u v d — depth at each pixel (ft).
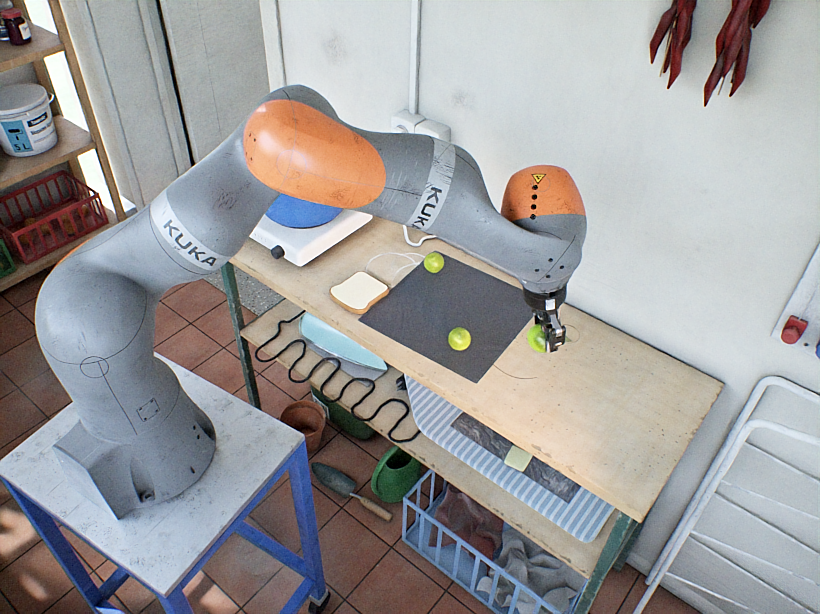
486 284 5.280
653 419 4.345
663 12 3.623
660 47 3.731
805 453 4.492
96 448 3.659
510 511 5.002
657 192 4.205
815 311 3.899
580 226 3.285
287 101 2.887
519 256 3.206
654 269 4.514
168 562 3.701
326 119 2.879
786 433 3.953
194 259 3.122
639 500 3.910
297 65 5.767
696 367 4.709
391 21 4.860
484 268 5.430
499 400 4.437
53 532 4.650
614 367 4.671
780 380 4.239
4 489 6.870
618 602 6.149
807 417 4.341
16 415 7.560
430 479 7.068
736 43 3.287
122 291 3.266
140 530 3.836
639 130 4.068
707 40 3.553
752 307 4.191
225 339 8.496
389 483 6.634
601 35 3.913
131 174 9.007
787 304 3.991
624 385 4.552
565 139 4.436
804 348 4.063
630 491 3.953
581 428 4.283
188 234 3.053
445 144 3.175
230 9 8.738
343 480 6.997
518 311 5.064
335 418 7.434
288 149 2.773
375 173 2.944
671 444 4.204
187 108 8.949
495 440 5.142
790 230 3.790
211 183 3.086
